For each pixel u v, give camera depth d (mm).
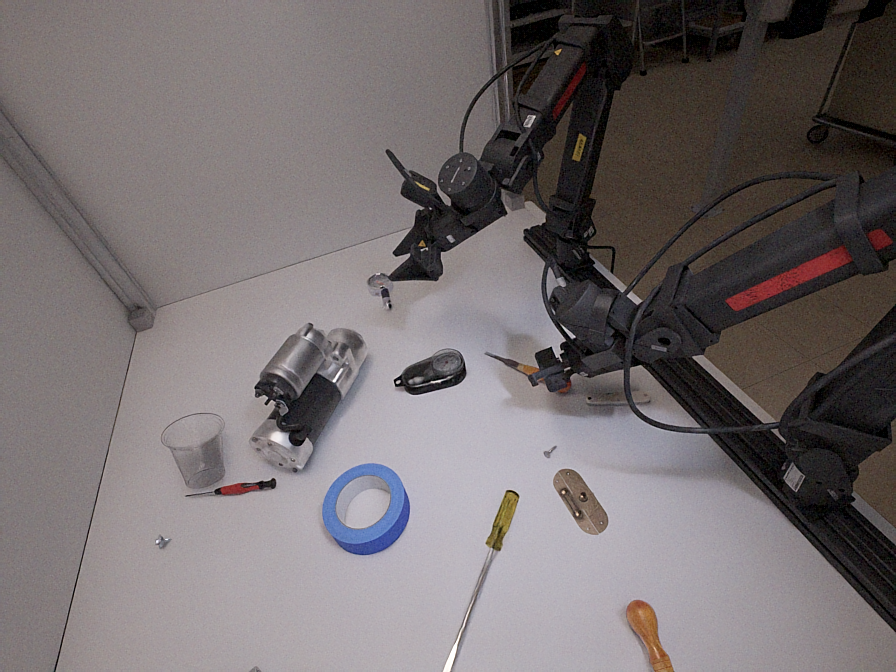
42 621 591
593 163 821
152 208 999
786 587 531
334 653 551
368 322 979
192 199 1014
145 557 675
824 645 489
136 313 1071
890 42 2189
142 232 1022
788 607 517
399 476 707
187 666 565
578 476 663
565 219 863
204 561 657
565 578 572
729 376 1641
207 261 1110
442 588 585
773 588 532
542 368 648
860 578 506
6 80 798
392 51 963
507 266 1046
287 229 1126
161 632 598
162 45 837
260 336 1000
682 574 556
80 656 592
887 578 497
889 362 397
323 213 1131
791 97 3190
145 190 973
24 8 752
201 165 978
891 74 2233
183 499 736
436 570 601
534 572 582
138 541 695
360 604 586
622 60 722
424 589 587
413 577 599
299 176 1058
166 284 1112
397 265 1115
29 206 855
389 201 1168
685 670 491
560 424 730
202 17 831
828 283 379
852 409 444
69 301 874
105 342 942
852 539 528
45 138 865
